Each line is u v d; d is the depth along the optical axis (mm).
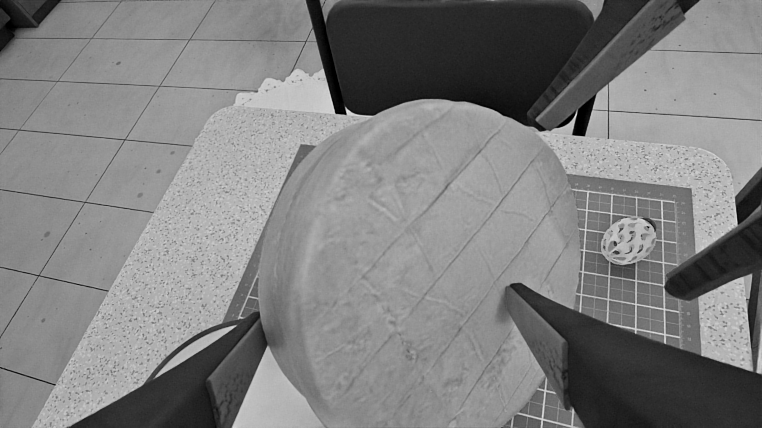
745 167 1302
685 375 64
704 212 484
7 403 1326
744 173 1293
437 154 109
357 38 689
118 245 1559
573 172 538
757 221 78
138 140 1818
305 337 94
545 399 416
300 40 1965
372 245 100
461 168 114
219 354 96
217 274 551
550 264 137
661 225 482
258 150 645
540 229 134
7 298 1526
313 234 93
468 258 117
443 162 111
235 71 1934
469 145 116
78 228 1632
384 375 104
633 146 542
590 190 518
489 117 120
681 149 528
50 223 1670
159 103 1914
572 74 113
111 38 2245
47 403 503
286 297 95
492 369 124
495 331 123
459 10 613
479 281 119
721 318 428
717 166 509
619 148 544
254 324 115
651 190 505
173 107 1885
